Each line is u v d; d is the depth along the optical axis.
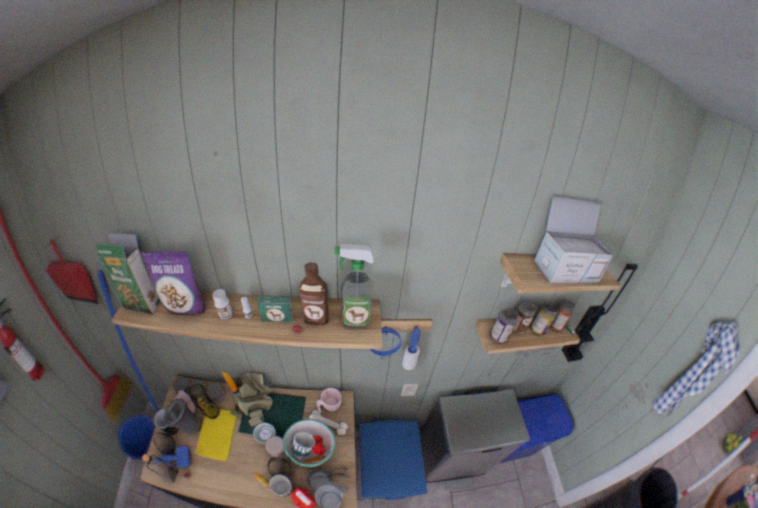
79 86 0.453
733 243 0.516
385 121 0.647
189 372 1.221
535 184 0.752
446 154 0.700
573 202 0.773
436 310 1.014
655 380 0.834
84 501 0.603
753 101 0.213
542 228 0.839
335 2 0.474
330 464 0.967
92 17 0.283
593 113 0.623
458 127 0.660
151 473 0.749
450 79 0.591
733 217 0.510
